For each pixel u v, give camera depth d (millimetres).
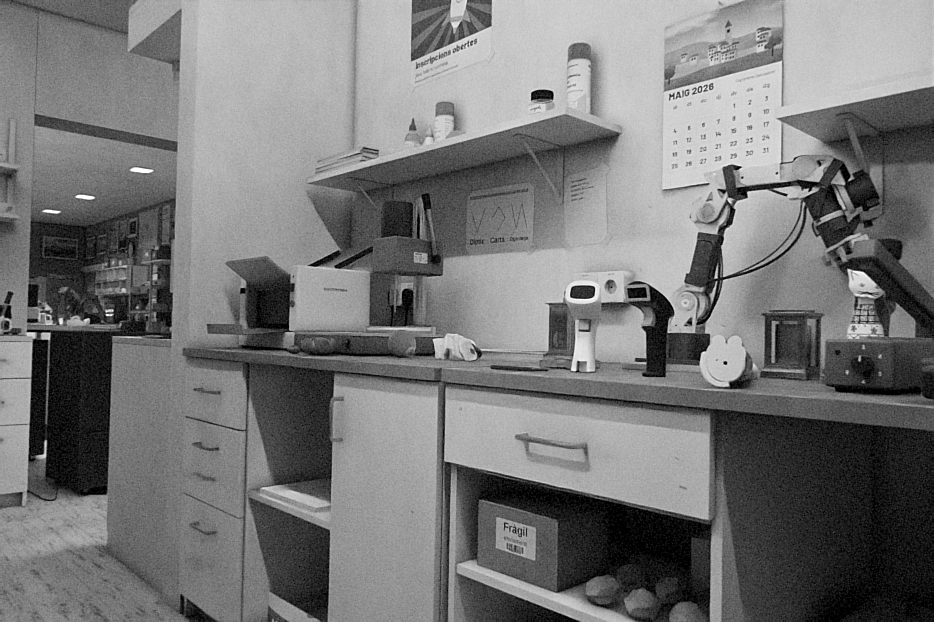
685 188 1779
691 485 1022
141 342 2812
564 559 1282
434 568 1430
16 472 3718
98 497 3984
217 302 2491
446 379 1401
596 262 1973
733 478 1029
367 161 2385
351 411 1661
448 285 2425
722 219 1487
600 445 1141
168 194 10469
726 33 1705
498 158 2228
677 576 1368
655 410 1070
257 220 2594
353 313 2356
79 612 2393
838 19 1525
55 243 13793
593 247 1982
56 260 13813
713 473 1011
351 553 1642
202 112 2457
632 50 1908
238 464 2080
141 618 2355
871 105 1286
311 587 2222
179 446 2446
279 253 2654
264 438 2116
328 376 2266
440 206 2469
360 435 1631
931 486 1372
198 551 2266
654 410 1071
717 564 1011
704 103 1741
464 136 2034
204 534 2161
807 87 1568
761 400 940
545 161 2122
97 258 13563
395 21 2697
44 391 5008
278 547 2146
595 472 1146
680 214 1787
